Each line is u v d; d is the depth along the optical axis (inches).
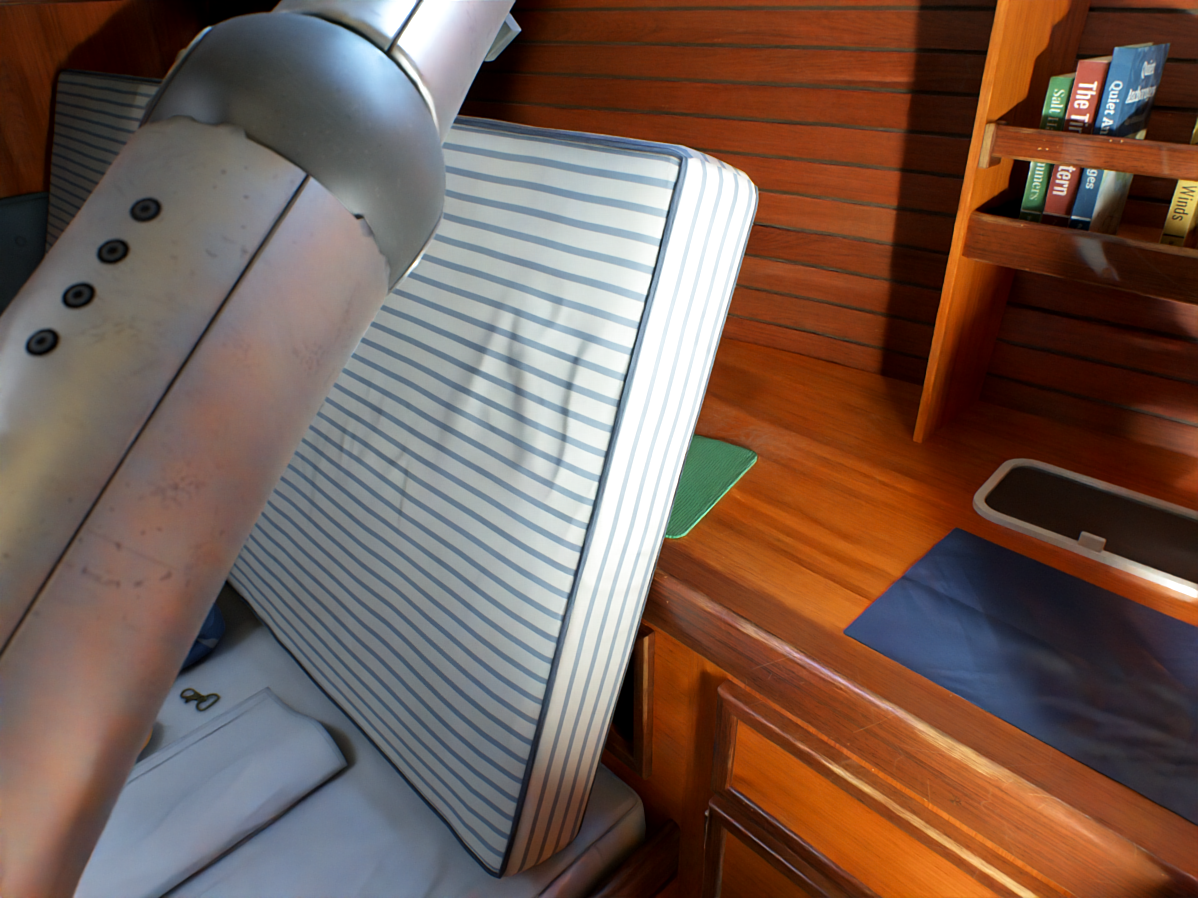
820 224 49.41
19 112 68.79
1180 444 40.67
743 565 33.33
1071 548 33.67
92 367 7.59
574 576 27.15
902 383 48.41
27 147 70.07
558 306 26.67
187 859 32.85
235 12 74.27
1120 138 31.10
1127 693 26.73
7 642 6.68
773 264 51.92
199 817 33.86
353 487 35.46
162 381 7.85
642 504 27.61
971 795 23.10
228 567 8.89
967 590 31.56
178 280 8.14
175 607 7.97
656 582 30.44
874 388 47.87
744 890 34.36
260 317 8.59
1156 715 25.86
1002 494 37.37
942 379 40.99
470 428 29.91
